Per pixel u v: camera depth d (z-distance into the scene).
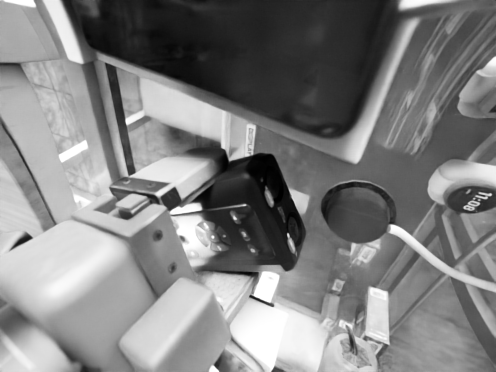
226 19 0.089
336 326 0.590
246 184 0.138
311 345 0.914
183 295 0.110
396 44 0.071
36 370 0.085
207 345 0.108
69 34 0.149
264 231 0.148
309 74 0.080
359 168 0.620
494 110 0.264
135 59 0.129
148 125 1.493
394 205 0.148
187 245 0.184
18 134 0.270
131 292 0.102
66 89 1.599
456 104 0.484
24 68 1.640
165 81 0.135
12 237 0.165
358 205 0.144
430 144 0.533
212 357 0.111
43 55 0.268
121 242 0.101
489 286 0.150
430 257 0.152
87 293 0.088
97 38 0.141
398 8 0.064
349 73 0.073
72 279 0.087
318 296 0.927
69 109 1.687
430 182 0.345
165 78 0.134
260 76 0.091
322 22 0.072
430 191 0.345
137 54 0.126
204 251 0.180
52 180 0.320
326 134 0.085
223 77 0.101
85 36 0.147
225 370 0.259
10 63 0.253
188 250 0.187
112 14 0.124
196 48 0.103
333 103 0.080
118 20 0.124
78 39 0.150
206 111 0.995
